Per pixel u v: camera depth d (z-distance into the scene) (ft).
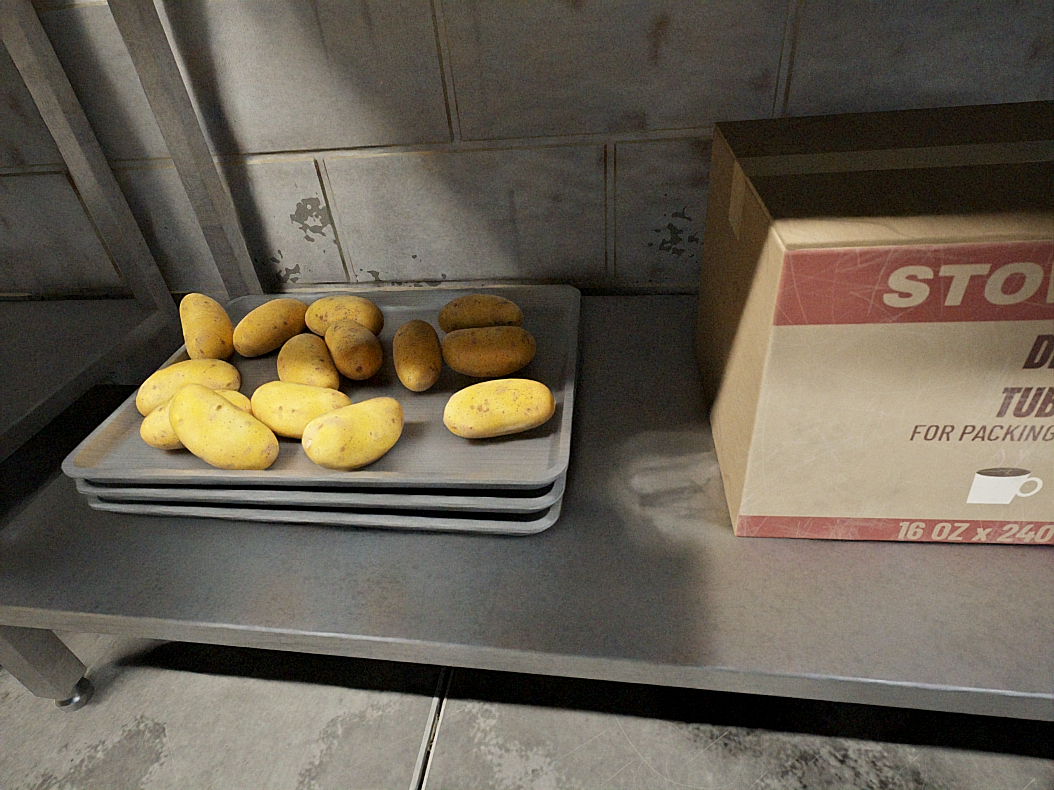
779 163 1.561
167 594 1.693
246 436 1.709
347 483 1.702
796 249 1.183
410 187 2.831
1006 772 1.741
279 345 2.345
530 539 1.737
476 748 1.920
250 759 1.954
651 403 2.192
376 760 1.918
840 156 1.563
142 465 1.879
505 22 2.381
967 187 1.323
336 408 1.848
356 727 2.006
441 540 1.763
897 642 1.399
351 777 1.884
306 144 2.778
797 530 1.633
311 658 2.222
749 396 1.482
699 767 1.821
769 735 1.876
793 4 2.226
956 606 1.458
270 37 2.532
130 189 3.042
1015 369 1.281
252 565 1.750
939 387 1.326
